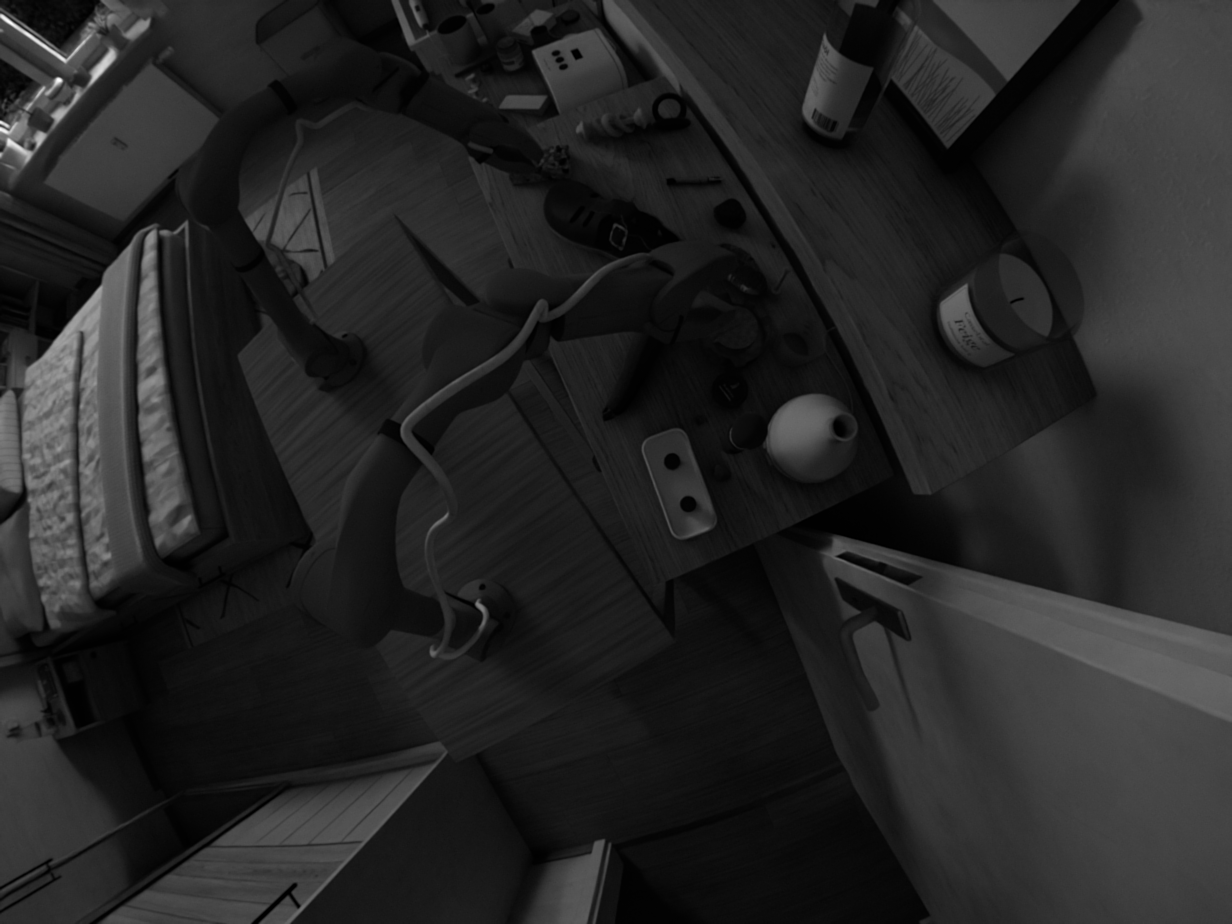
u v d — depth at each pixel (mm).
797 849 1462
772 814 1488
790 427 641
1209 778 99
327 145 1914
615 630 742
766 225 775
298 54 1608
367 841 952
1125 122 166
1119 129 173
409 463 333
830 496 734
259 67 1740
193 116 1686
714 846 1502
